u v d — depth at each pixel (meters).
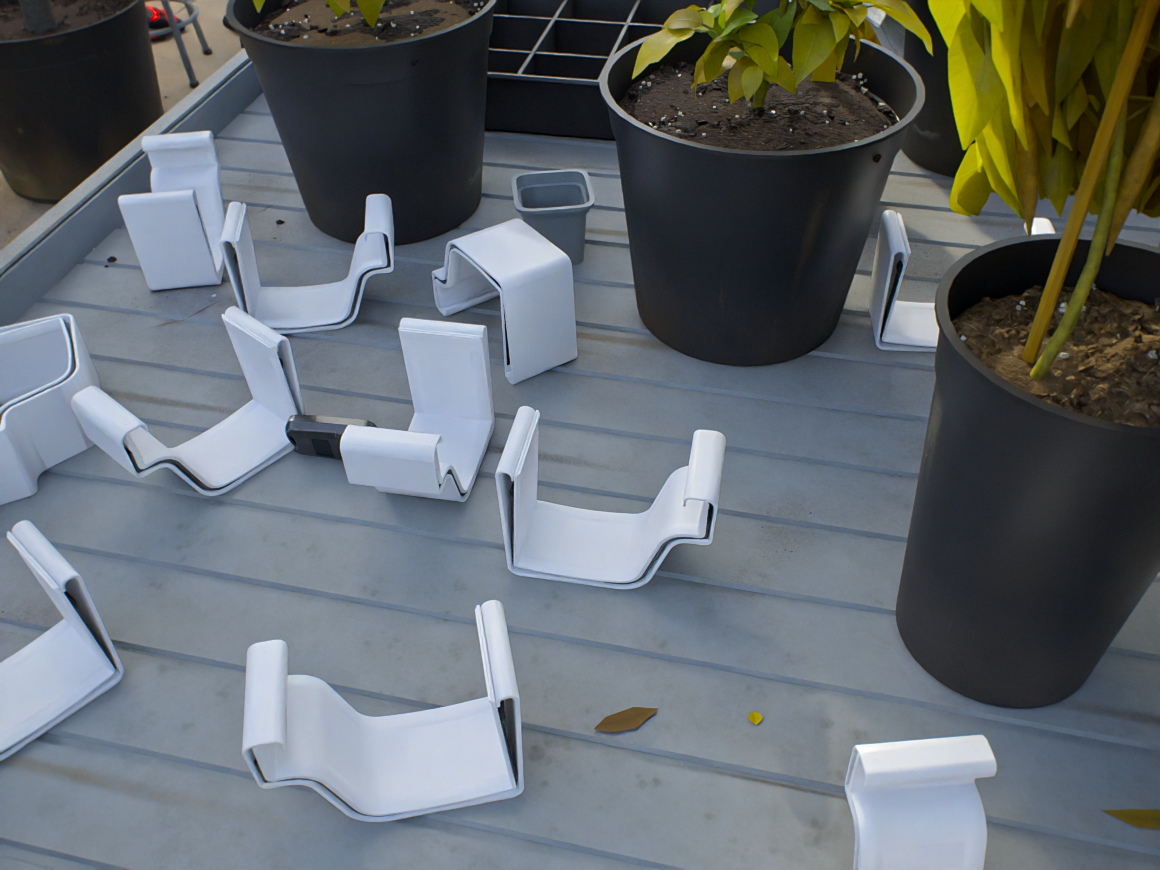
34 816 0.562
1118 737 0.586
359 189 0.935
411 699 0.613
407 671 0.627
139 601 0.671
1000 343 0.515
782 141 0.747
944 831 0.491
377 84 0.859
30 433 0.741
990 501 0.505
